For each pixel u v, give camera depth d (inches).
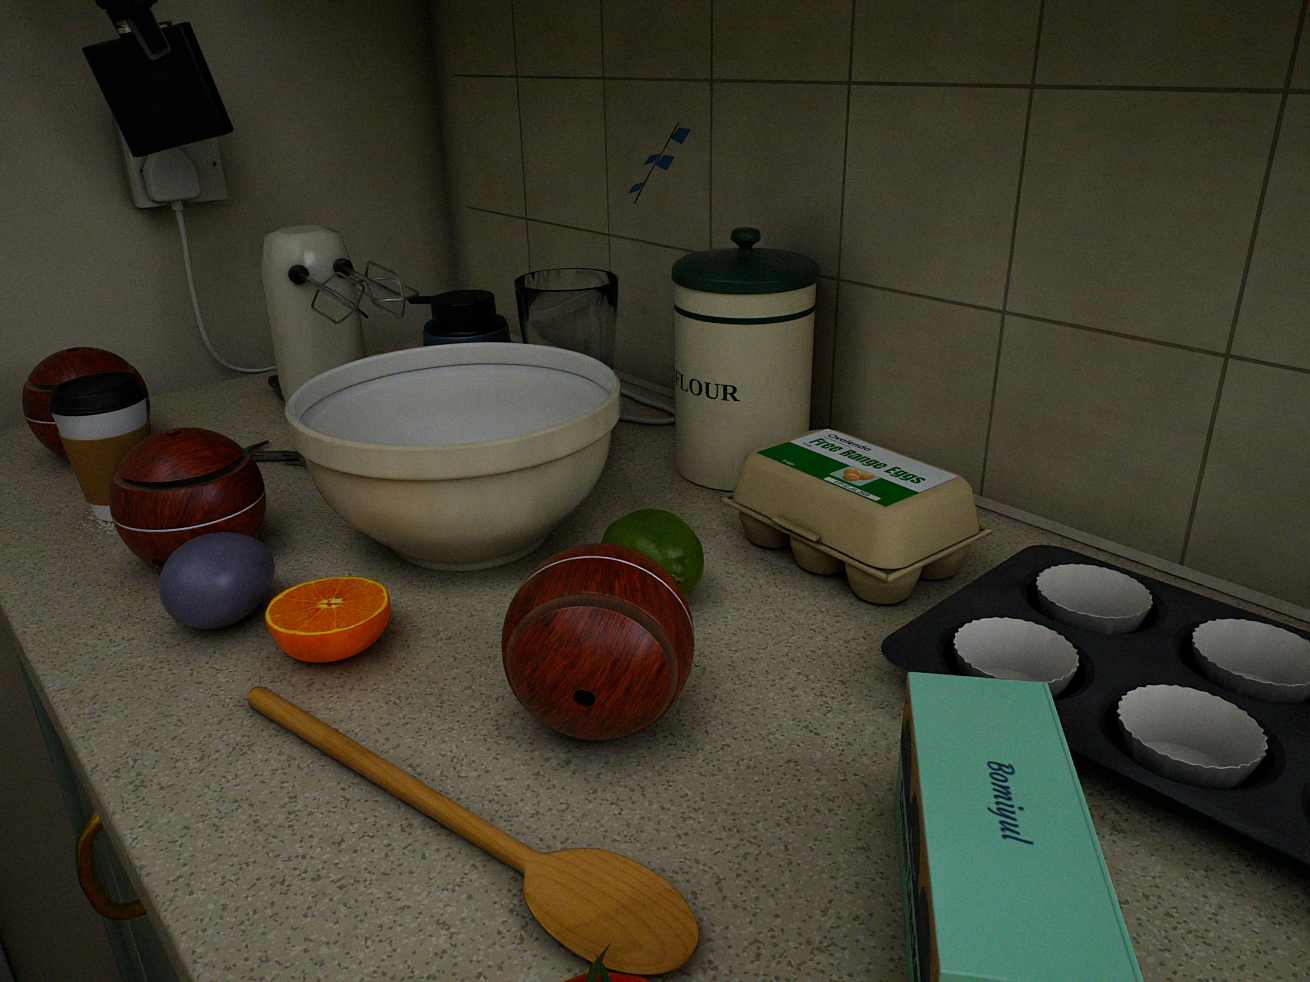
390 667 23.18
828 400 34.24
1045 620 22.55
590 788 19.29
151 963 39.19
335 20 44.43
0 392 40.21
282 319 36.81
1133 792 18.88
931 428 31.29
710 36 33.78
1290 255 22.50
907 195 29.64
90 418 28.73
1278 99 21.86
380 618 23.09
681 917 15.93
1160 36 23.29
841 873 17.21
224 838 18.24
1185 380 25.00
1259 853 17.45
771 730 20.81
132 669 23.29
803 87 31.43
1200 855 17.44
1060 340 27.23
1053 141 25.88
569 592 18.98
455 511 24.56
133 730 21.19
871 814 18.51
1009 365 28.62
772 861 17.49
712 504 31.04
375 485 24.36
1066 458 28.06
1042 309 27.38
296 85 44.16
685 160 36.32
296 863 17.64
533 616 19.28
